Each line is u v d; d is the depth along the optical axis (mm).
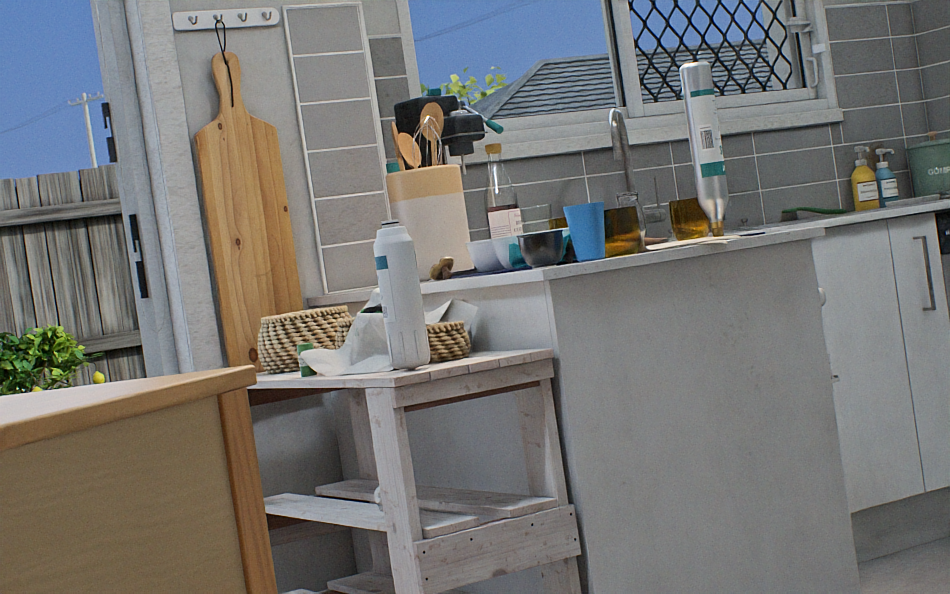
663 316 2890
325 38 3611
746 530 2957
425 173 3401
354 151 3631
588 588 2801
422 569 2628
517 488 2956
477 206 4341
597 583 2790
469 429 3076
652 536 2853
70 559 1440
